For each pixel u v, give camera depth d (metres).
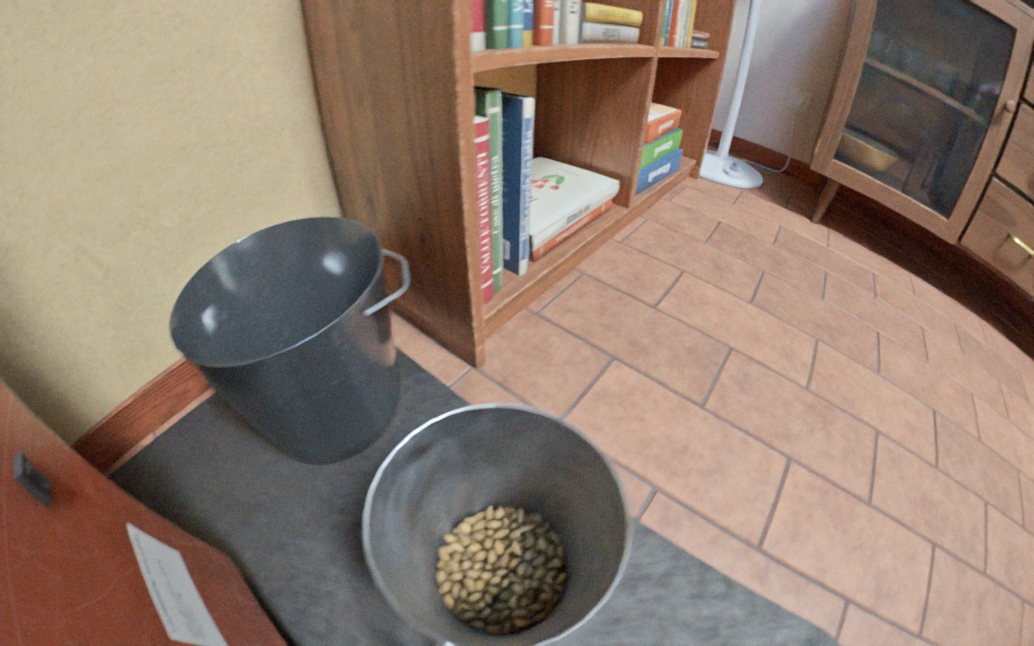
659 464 0.455
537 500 0.358
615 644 0.304
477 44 0.342
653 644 0.301
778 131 1.192
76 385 0.326
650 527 0.398
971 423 0.446
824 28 0.855
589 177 0.769
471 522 0.369
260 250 0.436
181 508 0.369
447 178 0.377
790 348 0.598
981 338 0.620
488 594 0.321
